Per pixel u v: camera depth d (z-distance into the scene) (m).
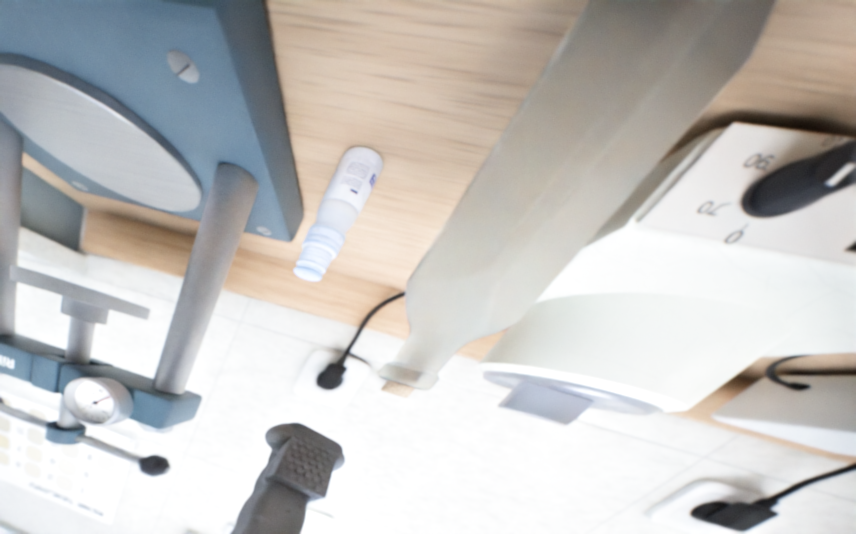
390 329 0.343
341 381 0.378
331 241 0.164
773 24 0.071
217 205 0.161
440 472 0.412
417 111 0.119
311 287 0.347
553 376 0.156
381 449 0.421
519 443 0.371
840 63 0.074
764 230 0.091
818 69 0.076
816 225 0.088
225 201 0.160
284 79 0.122
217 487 0.528
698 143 0.091
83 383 0.202
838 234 0.088
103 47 0.106
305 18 0.099
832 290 0.098
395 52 0.101
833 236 0.088
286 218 0.200
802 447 0.290
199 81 0.109
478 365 0.203
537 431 0.361
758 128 0.085
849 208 0.086
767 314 0.119
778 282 0.102
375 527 0.475
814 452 0.290
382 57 0.103
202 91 0.113
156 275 0.407
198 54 0.098
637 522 0.372
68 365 0.214
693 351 0.128
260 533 0.094
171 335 0.198
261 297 0.366
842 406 0.206
